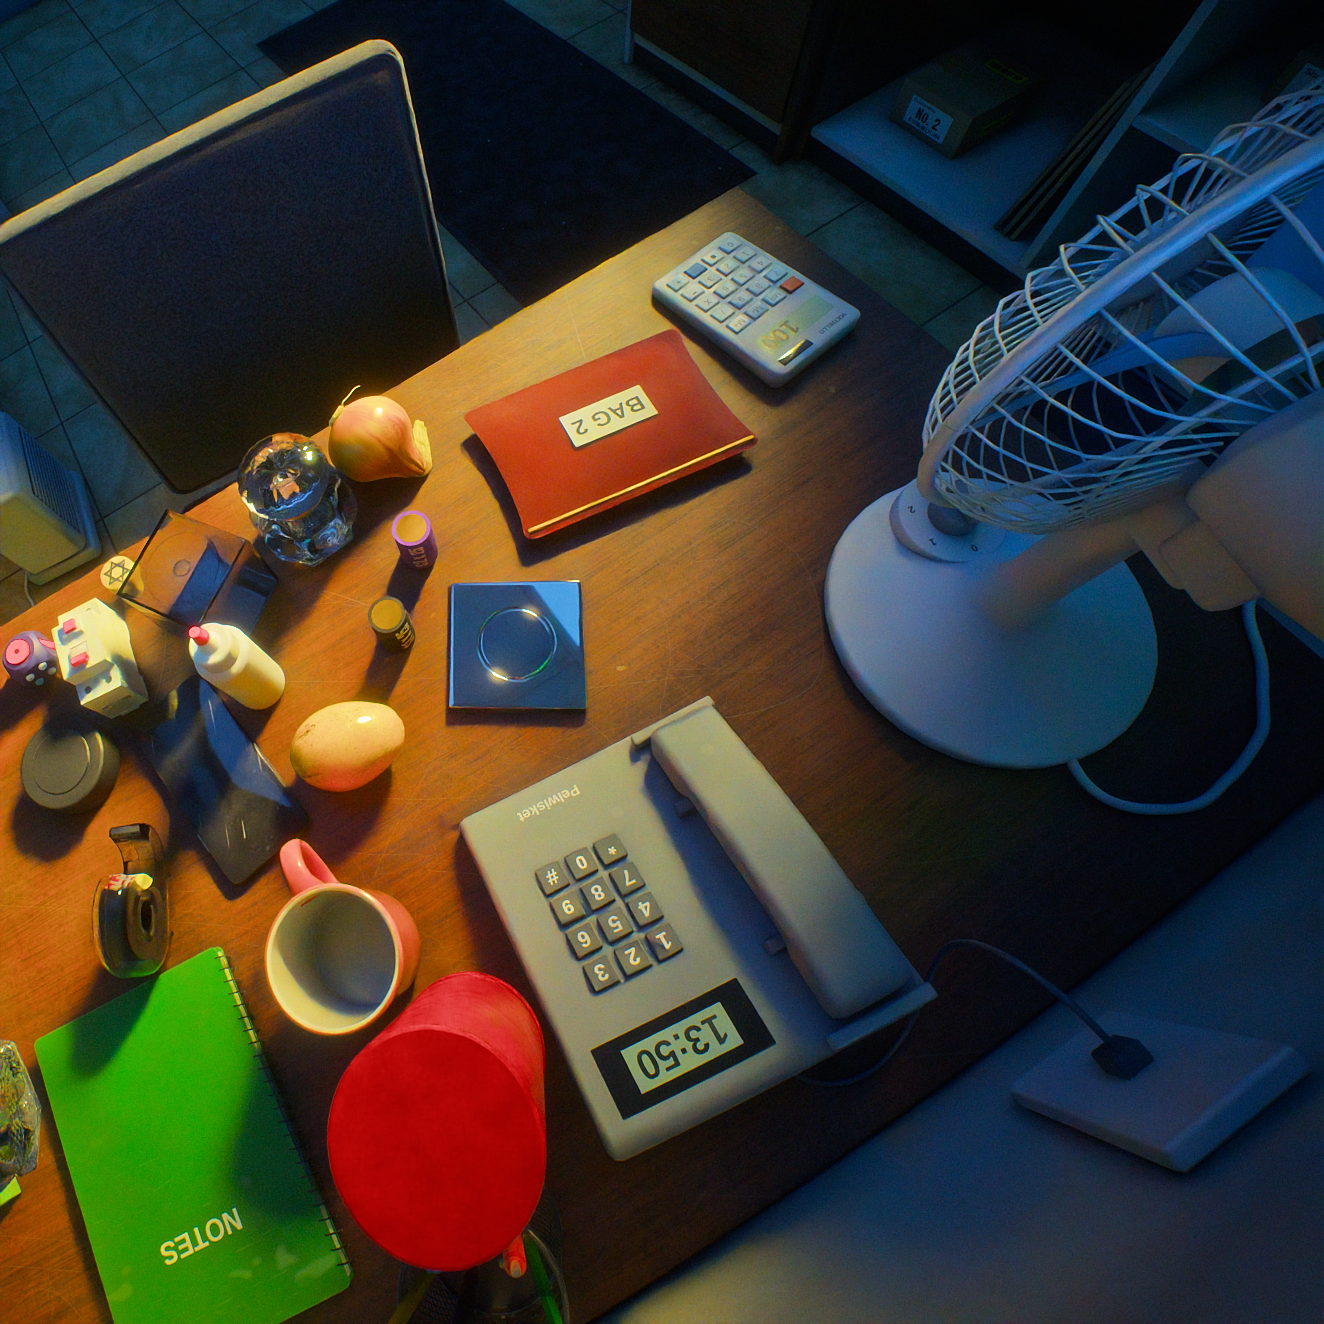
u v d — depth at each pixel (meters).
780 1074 0.366
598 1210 0.410
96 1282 0.443
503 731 0.542
